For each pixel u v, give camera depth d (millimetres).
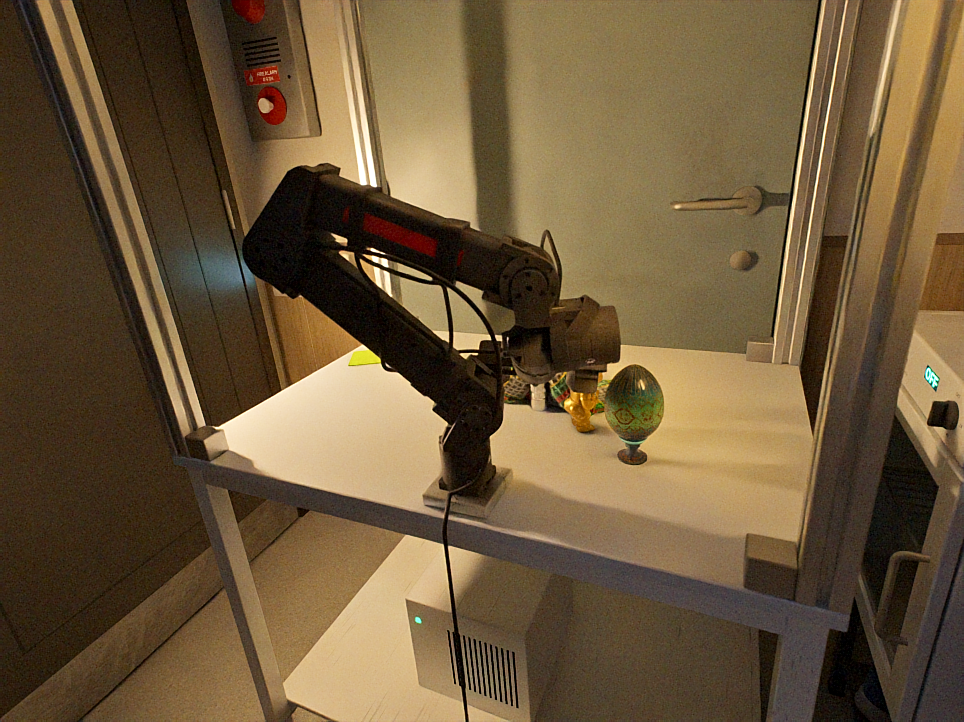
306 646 1413
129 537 1342
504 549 615
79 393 1210
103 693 1318
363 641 1137
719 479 651
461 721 966
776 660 543
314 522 1883
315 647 1133
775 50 1006
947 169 333
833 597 463
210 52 1492
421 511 636
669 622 1122
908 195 352
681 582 520
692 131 1101
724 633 1090
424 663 1001
